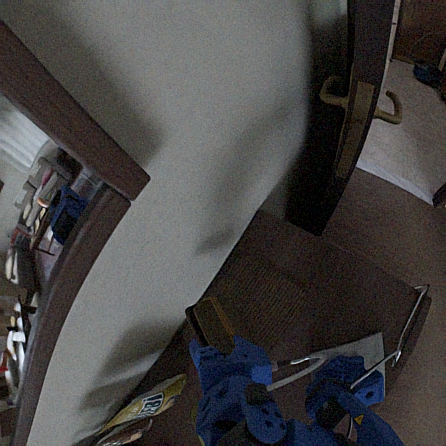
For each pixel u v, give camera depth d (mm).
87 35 50
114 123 100
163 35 85
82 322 136
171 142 146
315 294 281
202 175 200
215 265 340
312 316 267
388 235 886
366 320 226
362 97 151
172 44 95
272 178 388
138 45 78
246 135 233
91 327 148
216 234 288
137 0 53
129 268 168
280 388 226
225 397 88
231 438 52
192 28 95
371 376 139
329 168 1235
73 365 135
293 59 236
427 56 985
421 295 189
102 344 170
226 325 224
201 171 196
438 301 549
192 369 289
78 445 166
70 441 138
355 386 141
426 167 887
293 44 212
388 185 1001
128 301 185
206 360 133
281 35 178
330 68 460
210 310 223
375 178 1062
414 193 885
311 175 866
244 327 249
